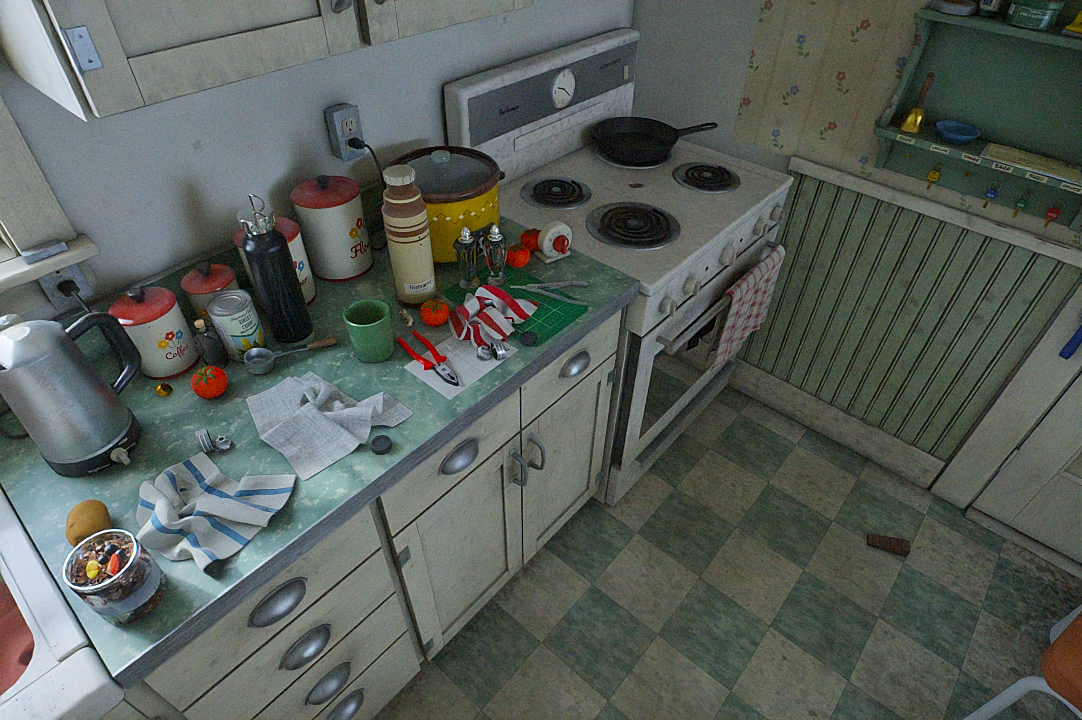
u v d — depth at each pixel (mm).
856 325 1933
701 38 1801
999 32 1256
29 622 760
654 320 1454
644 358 1508
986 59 1375
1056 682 1188
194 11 741
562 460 1582
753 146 1867
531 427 1338
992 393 1755
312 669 1106
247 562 833
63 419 863
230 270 1143
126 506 894
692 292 1500
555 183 1674
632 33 1828
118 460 934
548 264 1390
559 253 1395
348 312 1108
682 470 2102
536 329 1214
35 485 916
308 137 1270
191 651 843
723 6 1712
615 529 1926
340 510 908
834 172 1724
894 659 1638
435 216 1270
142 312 1010
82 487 916
